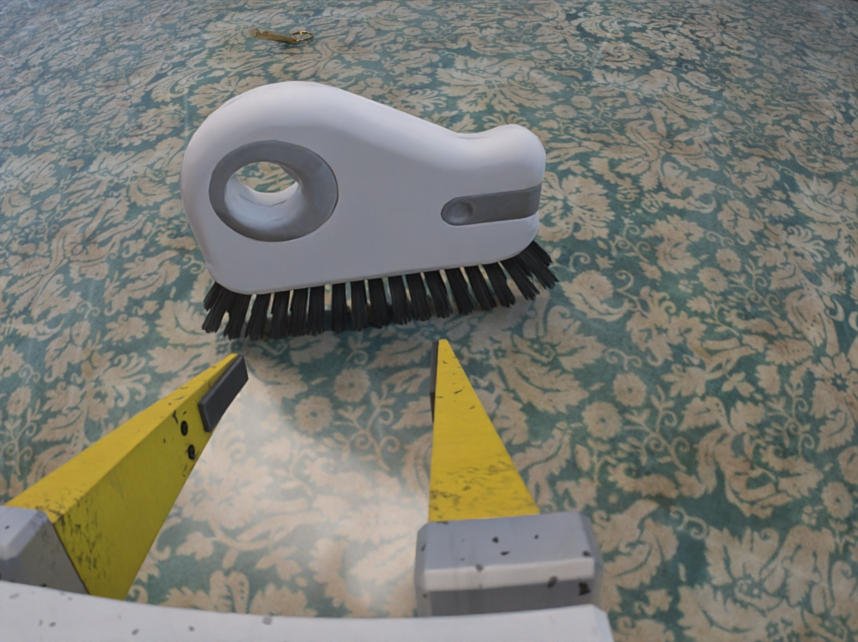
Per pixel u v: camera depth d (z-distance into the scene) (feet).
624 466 0.763
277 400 0.848
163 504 0.365
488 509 0.250
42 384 0.870
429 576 0.196
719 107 1.350
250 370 0.883
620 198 1.112
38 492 0.277
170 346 0.916
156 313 0.962
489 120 1.293
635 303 0.943
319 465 0.781
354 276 0.816
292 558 0.698
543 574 0.192
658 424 0.801
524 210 0.763
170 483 0.380
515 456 0.781
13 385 0.869
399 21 1.678
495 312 0.940
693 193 1.123
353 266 0.799
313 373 0.877
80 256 1.065
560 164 1.183
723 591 0.638
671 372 0.855
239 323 0.874
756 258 1.004
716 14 1.794
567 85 1.398
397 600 0.663
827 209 1.098
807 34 1.753
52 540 0.237
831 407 0.794
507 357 0.885
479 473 0.283
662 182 1.145
